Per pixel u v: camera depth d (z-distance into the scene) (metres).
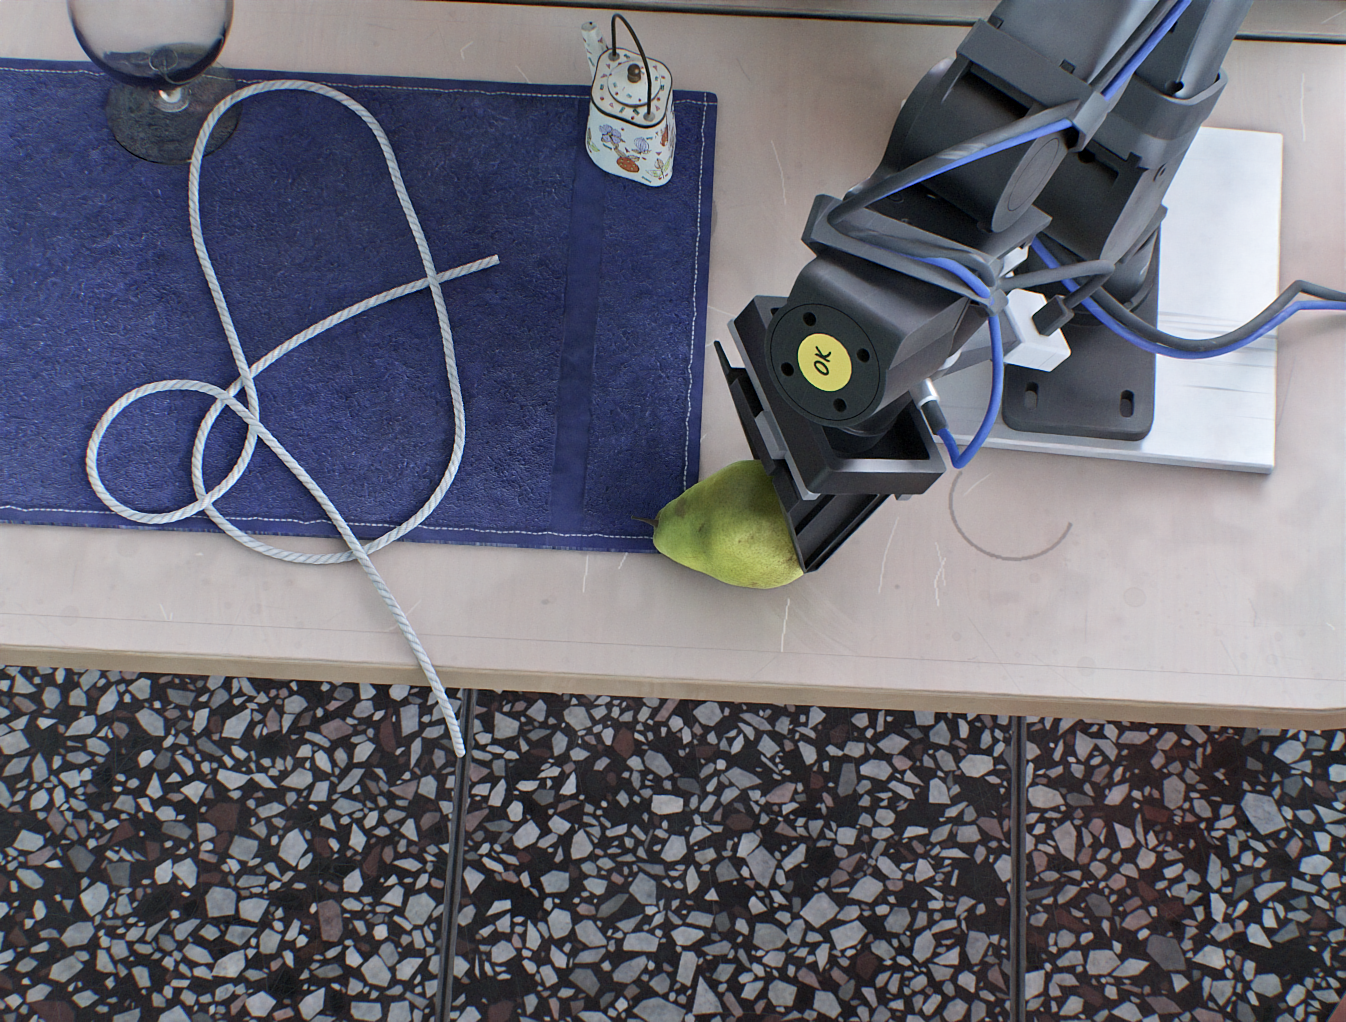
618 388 1.718
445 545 1.682
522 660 1.655
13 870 2.393
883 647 1.661
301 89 1.794
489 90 1.796
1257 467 1.698
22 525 1.683
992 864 2.406
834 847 2.410
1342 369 1.733
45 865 2.395
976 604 1.672
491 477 1.694
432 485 1.692
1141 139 1.579
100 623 1.660
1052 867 2.406
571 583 1.673
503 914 2.384
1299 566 1.683
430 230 1.757
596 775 2.432
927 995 2.362
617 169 1.765
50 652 1.658
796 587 1.674
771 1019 2.352
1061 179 1.609
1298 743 2.451
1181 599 1.674
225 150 1.777
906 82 1.807
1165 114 1.568
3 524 1.683
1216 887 2.401
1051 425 1.694
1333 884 2.403
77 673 2.462
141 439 1.701
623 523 1.684
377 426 1.706
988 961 2.374
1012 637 1.664
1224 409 1.710
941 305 1.434
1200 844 2.415
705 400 1.720
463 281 1.744
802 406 1.451
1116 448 1.699
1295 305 1.720
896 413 1.543
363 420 1.707
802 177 1.780
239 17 1.819
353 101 1.786
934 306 1.432
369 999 2.355
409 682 1.670
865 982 2.365
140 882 2.391
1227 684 1.655
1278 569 1.682
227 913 2.381
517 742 2.443
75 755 2.433
